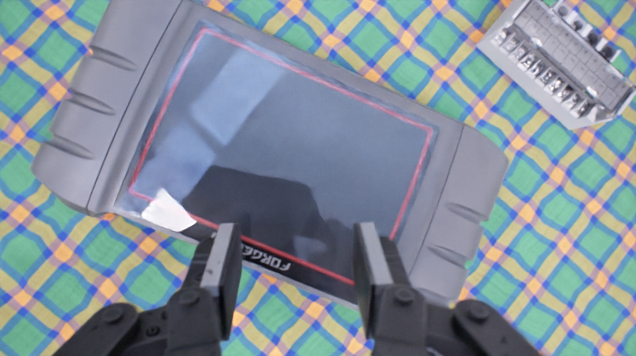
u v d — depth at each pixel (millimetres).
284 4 250
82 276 230
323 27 252
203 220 204
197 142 205
